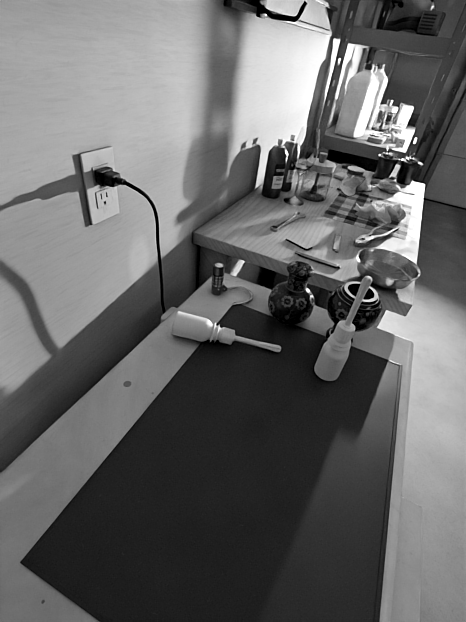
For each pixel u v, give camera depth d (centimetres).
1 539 38.2
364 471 49.2
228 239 90.2
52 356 60.9
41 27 39.5
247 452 49.5
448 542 122.1
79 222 55.3
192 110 71.8
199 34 65.0
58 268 54.8
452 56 129.5
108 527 40.2
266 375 61.3
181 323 63.0
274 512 43.6
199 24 64.0
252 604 36.2
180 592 36.3
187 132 73.1
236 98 86.9
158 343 64.7
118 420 51.3
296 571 38.9
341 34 140.2
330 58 149.0
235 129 92.6
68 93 45.5
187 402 55.0
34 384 59.4
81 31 44.0
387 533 43.3
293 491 45.9
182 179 78.0
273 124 116.6
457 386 182.9
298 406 56.8
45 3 39.0
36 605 34.3
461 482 140.5
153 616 34.6
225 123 86.5
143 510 42.0
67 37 42.7
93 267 62.1
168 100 63.9
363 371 64.8
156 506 42.5
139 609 34.8
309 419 55.1
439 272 281.8
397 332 213.4
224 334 64.1
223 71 77.0
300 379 61.5
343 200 123.8
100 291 66.3
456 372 191.2
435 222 370.5
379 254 87.0
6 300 48.4
